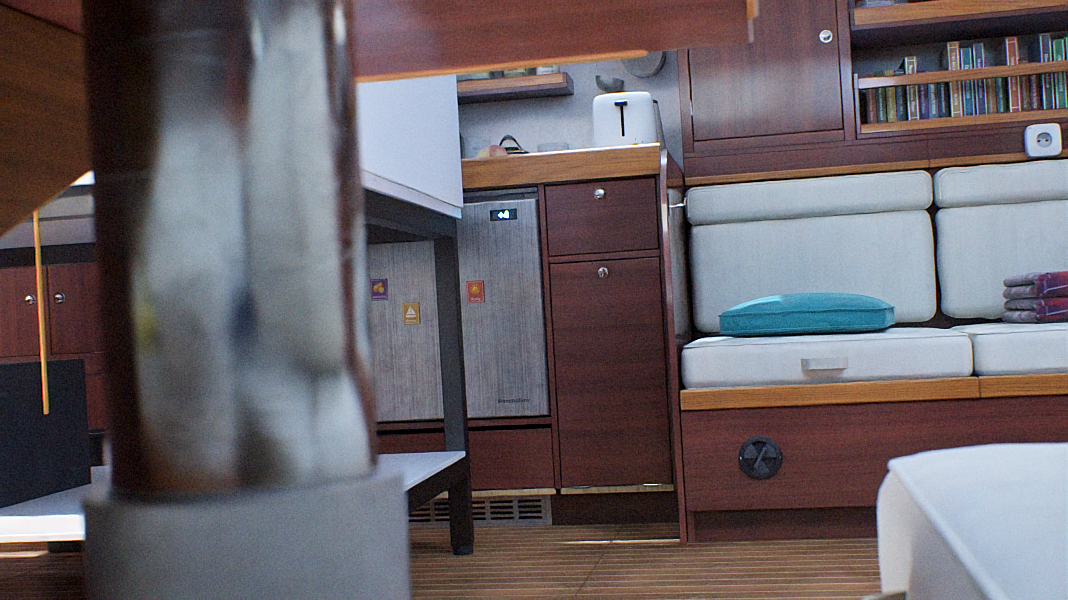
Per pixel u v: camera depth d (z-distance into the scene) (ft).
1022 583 1.231
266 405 1.139
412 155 8.041
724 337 10.149
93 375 11.320
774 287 10.865
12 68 2.103
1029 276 9.325
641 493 10.374
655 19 2.462
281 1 1.160
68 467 8.345
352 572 1.156
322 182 1.184
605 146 10.465
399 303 10.529
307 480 1.156
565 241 10.320
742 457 9.194
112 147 1.161
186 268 1.131
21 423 7.819
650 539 9.596
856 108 11.045
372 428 1.248
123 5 1.146
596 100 10.540
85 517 1.180
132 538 1.120
